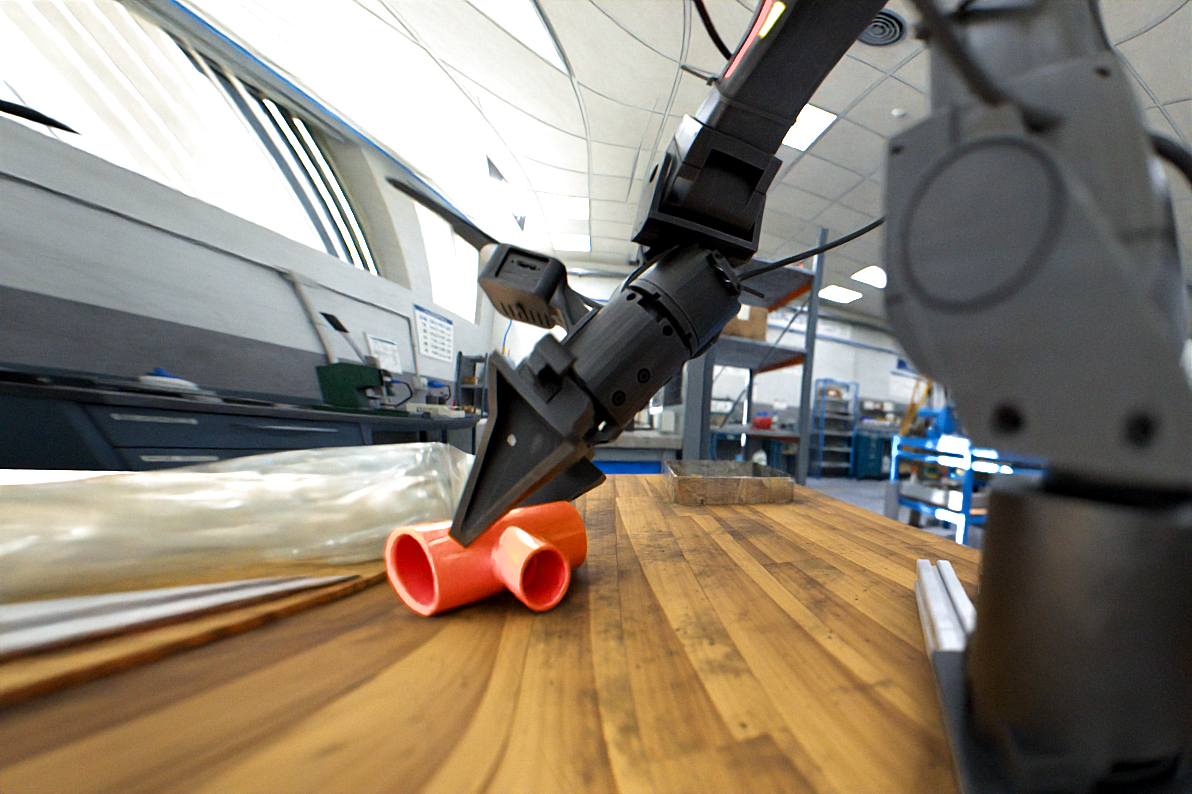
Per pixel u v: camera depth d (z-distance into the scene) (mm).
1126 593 67
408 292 2435
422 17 1624
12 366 1514
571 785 72
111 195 1696
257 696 86
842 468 8218
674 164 184
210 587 119
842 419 8120
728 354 1810
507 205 2090
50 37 1781
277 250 1942
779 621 191
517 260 147
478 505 128
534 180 2491
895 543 356
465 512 122
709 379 1444
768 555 287
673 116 2138
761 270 286
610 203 3249
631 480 529
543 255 155
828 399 7716
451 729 76
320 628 108
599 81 1700
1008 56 73
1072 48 65
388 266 2398
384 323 2270
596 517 322
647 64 1620
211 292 1778
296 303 1949
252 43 2018
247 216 1945
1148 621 66
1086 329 57
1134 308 53
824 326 7534
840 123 2524
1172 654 67
